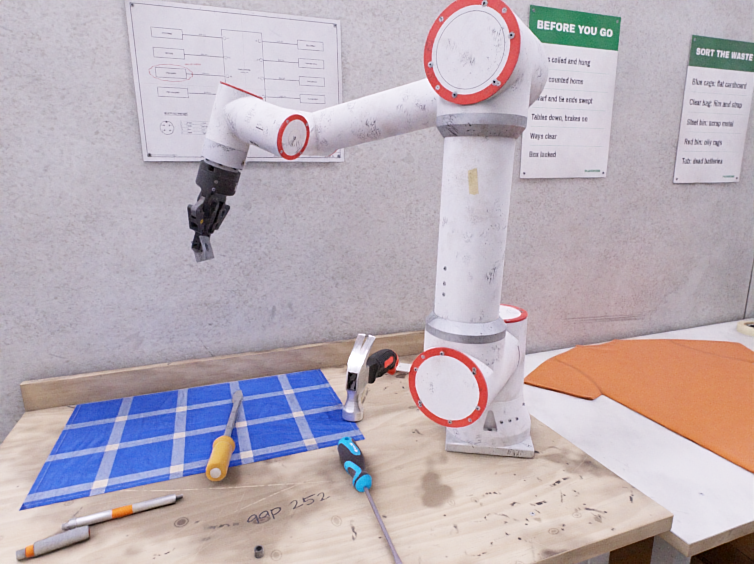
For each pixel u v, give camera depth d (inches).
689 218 59.91
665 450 35.38
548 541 23.50
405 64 43.19
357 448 29.40
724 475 32.34
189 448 31.97
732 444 35.75
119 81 35.85
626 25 50.62
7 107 33.84
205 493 27.42
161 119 37.22
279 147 31.29
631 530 24.30
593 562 26.86
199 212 33.85
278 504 26.41
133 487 28.03
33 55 33.74
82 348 38.78
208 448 31.94
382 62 42.43
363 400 38.78
